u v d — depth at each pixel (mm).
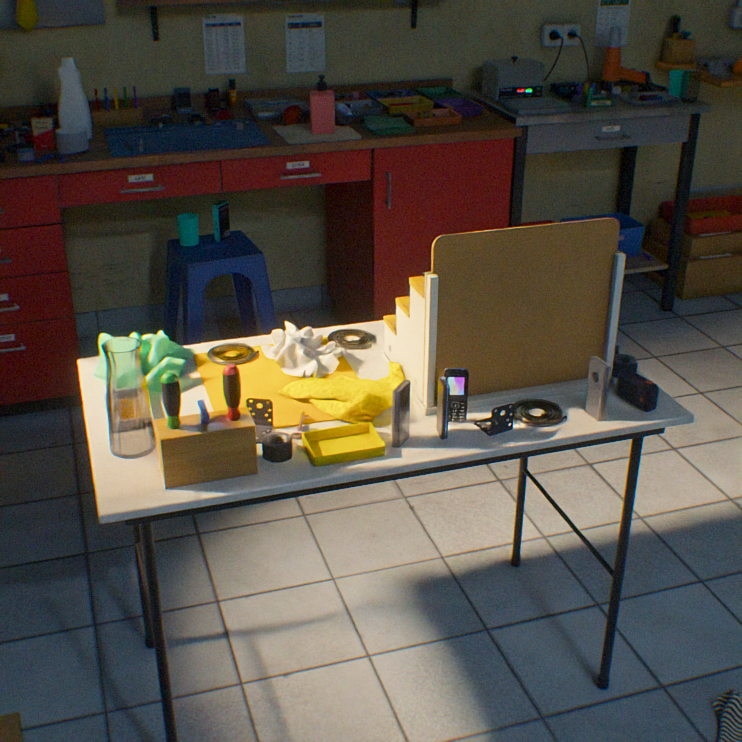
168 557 2709
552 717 2203
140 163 3099
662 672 2325
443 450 1813
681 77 3835
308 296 4184
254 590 2588
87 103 3255
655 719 2197
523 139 3656
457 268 1833
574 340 1981
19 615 2495
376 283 3535
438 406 1843
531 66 3780
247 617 2495
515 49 3999
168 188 3191
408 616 2501
